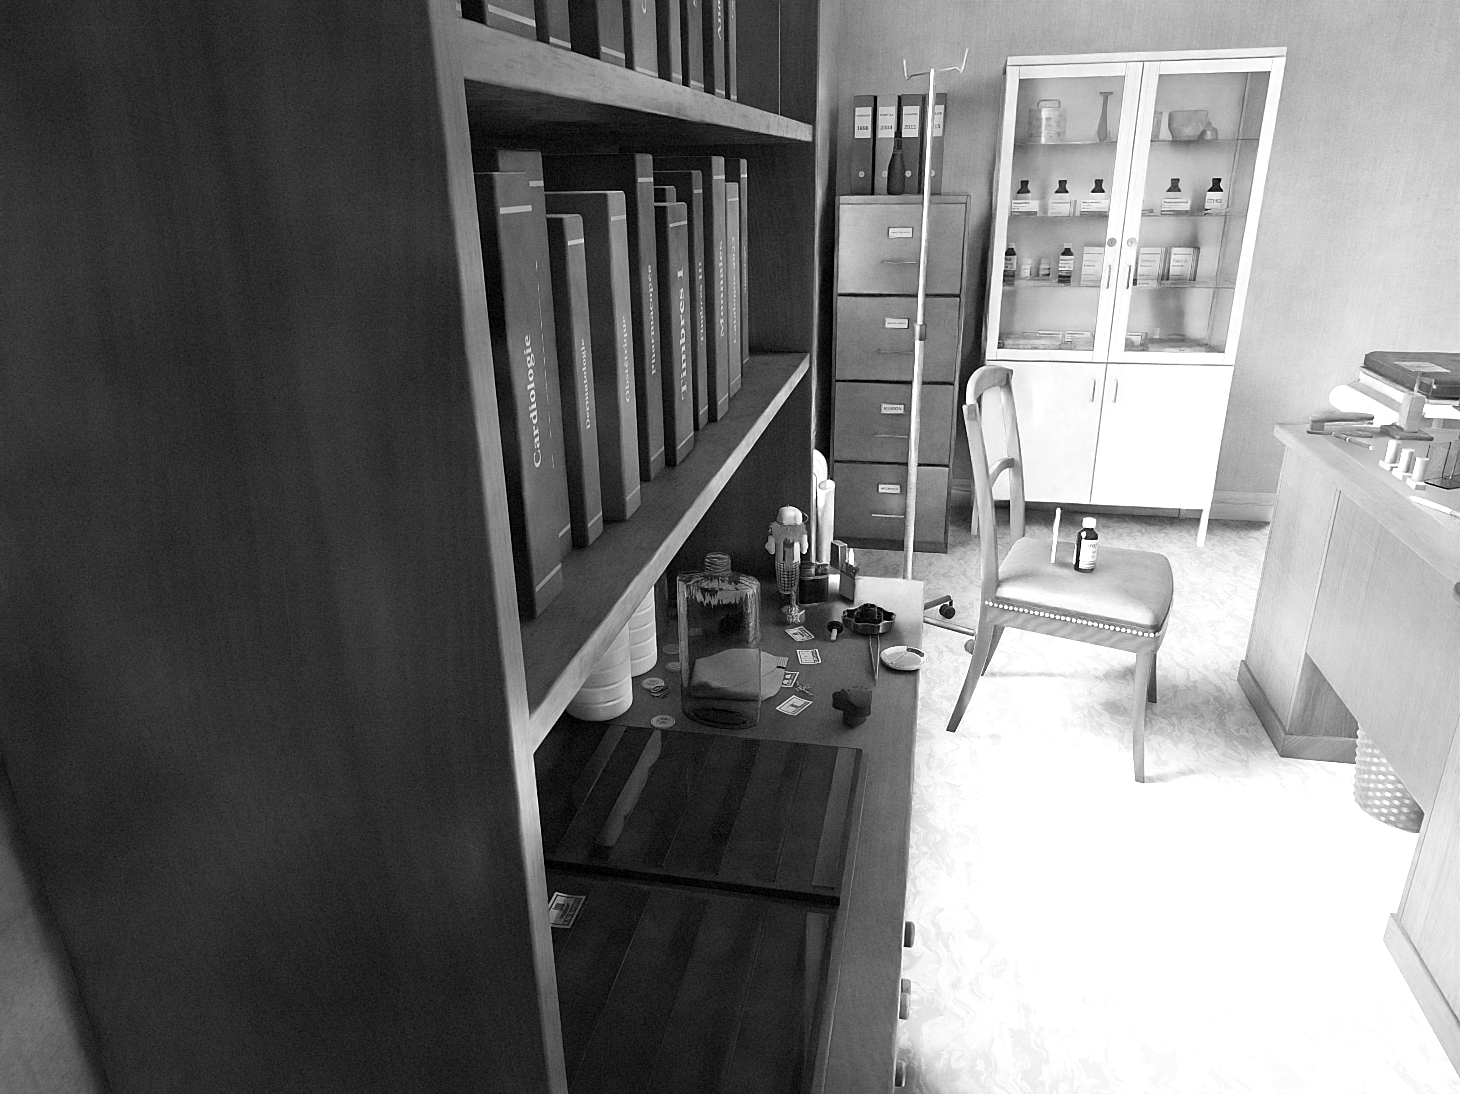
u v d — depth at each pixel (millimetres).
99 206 360
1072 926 1953
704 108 681
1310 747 2471
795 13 1168
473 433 362
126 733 452
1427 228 3673
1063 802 2335
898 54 3822
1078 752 2533
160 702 441
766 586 1406
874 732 1037
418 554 386
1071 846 2183
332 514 387
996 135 3853
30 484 412
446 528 379
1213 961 1863
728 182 1078
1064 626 2370
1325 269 3789
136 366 381
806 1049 647
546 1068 476
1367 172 3649
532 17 484
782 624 1287
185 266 362
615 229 624
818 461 2500
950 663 2998
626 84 517
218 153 344
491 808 424
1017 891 2050
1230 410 4039
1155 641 2283
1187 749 2539
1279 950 1886
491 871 437
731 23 946
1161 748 2545
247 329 366
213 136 342
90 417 394
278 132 337
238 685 428
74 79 345
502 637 394
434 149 328
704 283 901
